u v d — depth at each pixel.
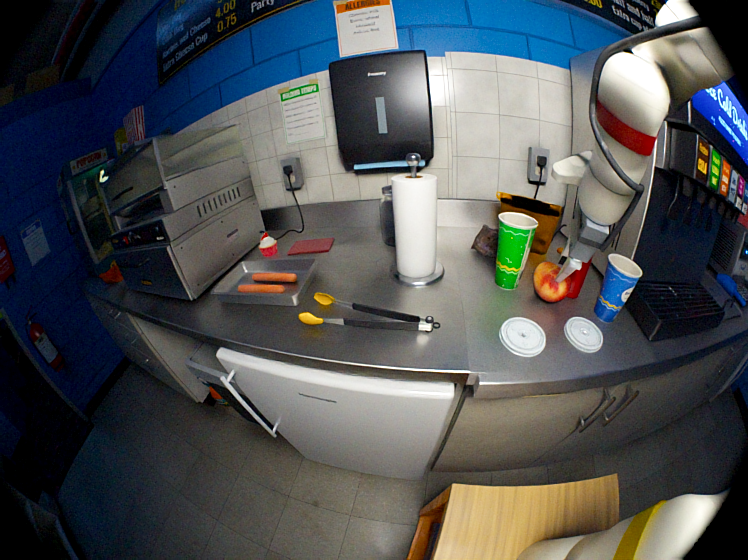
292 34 0.562
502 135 0.635
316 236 0.892
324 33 0.554
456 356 0.377
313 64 0.629
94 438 0.729
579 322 0.369
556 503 0.198
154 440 0.911
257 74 0.666
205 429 1.055
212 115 0.773
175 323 0.520
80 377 0.881
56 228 0.724
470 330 0.420
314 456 0.838
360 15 0.497
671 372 0.261
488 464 0.661
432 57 0.547
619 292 0.306
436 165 0.751
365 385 0.412
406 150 0.648
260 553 0.507
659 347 0.242
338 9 0.489
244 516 0.660
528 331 0.384
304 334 0.462
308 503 0.757
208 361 0.947
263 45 0.592
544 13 0.321
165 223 0.469
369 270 0.642
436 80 0.590
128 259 0.581
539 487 0.237
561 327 0.378
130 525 0.355
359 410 0.458
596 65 0.089
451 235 0.776
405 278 0.569
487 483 0.739
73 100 0.509
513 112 0.580
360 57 0.502
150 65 0.612
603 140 0.130
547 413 0.415
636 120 0.081
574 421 0.426
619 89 0.076
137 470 0.691
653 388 0.306
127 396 1.153
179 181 0.493
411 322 0.427
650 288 0.313
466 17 0.434
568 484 0.217
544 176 0.631
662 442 0.401
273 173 0.887
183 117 0.795
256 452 0.972
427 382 0.400
